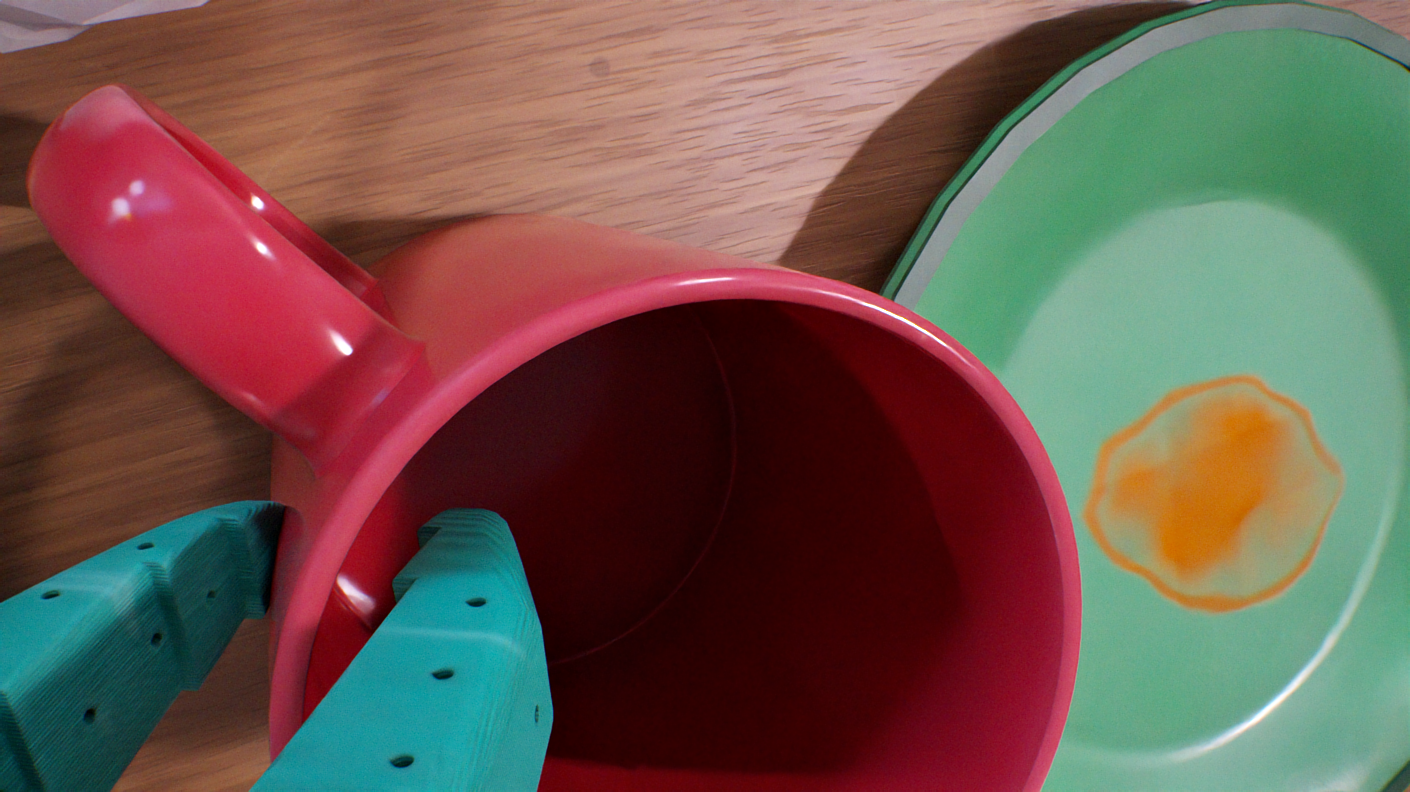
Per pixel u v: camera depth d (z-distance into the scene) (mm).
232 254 97
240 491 181
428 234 179
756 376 188
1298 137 228
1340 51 219
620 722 181
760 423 195
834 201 208
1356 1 245
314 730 78
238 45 169
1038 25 217
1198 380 241
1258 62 214
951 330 203
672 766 166
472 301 114
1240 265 239
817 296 103
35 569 172
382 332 105
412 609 93
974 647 136
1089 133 203
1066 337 226
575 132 189
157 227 96
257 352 98
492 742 80
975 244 198
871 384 141
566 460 195
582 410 195
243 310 97
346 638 172
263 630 186
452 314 113
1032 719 125
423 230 184
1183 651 254
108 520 174
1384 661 269
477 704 81
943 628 143
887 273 215
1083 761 249
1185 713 258
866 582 161
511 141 186
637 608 206
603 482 198
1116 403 234
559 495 196
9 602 95
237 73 169
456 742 77
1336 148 232
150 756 183
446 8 178
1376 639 270
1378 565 272
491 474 191
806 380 166
